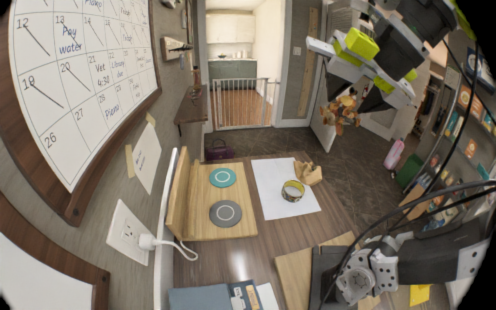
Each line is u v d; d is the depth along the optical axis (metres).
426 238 0.064
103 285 0.078
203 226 0.356
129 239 0.169
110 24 0.114
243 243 0.337
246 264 0.295
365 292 0.106
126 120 0.195
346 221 0.355
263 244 0.333
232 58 3.593
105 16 0.097
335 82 0.151
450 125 0.422
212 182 0.466
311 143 2.012
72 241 0.075
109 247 0.128
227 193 0.439
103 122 0.144
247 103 3.208
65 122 0.082
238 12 3.045
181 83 0.740
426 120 2.142
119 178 0.188
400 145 1.292
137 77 0.232
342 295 0.149
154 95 0.315
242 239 0.346
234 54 3.706
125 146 0.211
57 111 0.070
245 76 3.829
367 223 1.000
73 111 0.091
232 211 0.386
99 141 0.136
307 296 0.208
